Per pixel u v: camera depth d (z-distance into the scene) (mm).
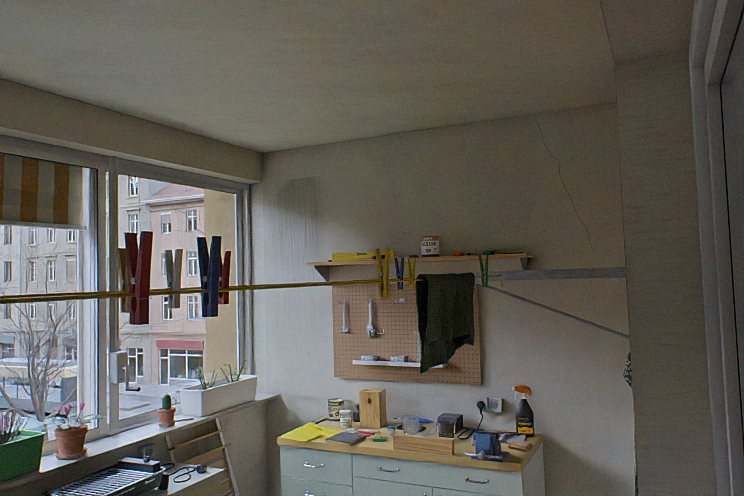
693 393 1114
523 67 2468
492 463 2699
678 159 1140
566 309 3088
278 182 3903
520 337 3185
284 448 3209
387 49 2225
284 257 3860
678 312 1130
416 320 3421
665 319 1139
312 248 3771
